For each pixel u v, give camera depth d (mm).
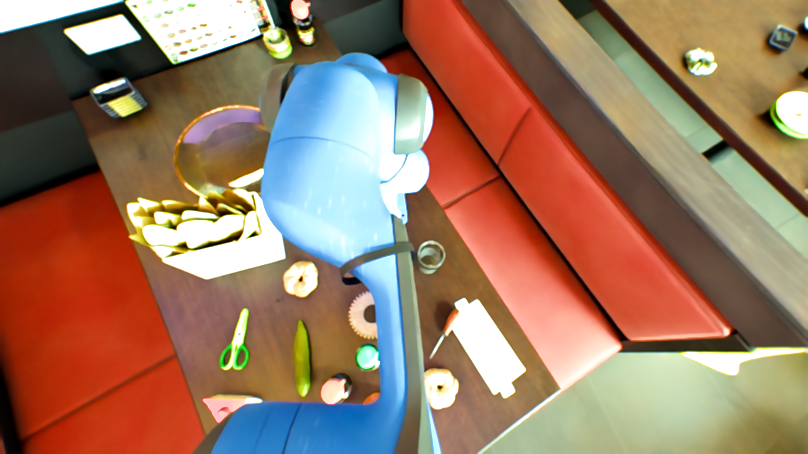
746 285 847
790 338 827
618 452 1651
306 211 327
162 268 1062
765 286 812
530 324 1349
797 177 1295
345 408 309
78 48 1120
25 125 1232
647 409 1716
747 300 863
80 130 1329
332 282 1076
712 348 1007
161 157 1173
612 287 1188
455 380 992
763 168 1325
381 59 1724
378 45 1703
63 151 1365
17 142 1265
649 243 997
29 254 1329
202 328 1016
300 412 299
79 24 1075
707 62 1411
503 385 1010
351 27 1541
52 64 1124
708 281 923
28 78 1126
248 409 301
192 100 1248
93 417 1182
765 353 1573
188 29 1210
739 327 916
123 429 1175
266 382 982
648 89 2326
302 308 1047
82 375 1216
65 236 1355
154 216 829
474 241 1443
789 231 2058
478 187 1524
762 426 1730
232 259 984
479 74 1262
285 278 1052
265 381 982
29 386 1202
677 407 1728
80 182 1427
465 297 1087
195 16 1188
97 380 1214
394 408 293
